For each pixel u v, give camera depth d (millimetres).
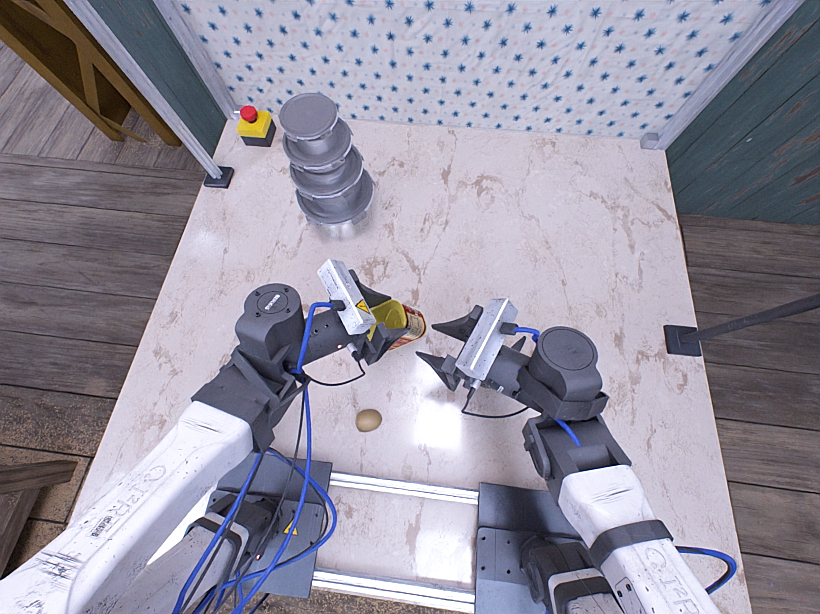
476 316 414
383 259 759
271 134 874
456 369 394
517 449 620
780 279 1489
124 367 1412
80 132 1867
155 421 649
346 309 365
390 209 805
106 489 611
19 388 1391
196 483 290
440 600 529
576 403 328
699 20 610
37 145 1840
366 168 848
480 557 534
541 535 543
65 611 203
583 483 302
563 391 319
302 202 706
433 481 604
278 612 1120
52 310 1507
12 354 1441
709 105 1101
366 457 620
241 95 869
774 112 1097
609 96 760
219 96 853
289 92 844
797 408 1305
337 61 755
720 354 1382
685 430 625
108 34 532
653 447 616
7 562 1099
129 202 1700
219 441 304
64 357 1432
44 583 210
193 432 305
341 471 613
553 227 779
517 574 526
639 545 258
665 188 809
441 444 625
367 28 684
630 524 267
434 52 713
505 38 672
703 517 578
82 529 235
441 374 465
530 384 360
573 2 605
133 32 1107
